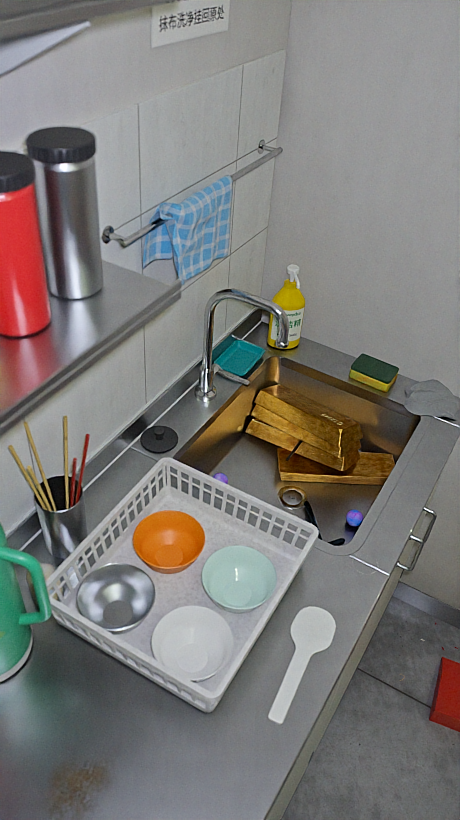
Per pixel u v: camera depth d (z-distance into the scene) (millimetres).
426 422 1391
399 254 1375
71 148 638
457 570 1799
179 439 1306
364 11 1145
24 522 1070
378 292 1451
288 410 1489
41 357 670
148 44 905
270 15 1152
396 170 1278
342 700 1742
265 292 1614
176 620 963
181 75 999
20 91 746
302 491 1471
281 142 1371
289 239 1494
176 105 1005
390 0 1113
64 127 681
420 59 1143
